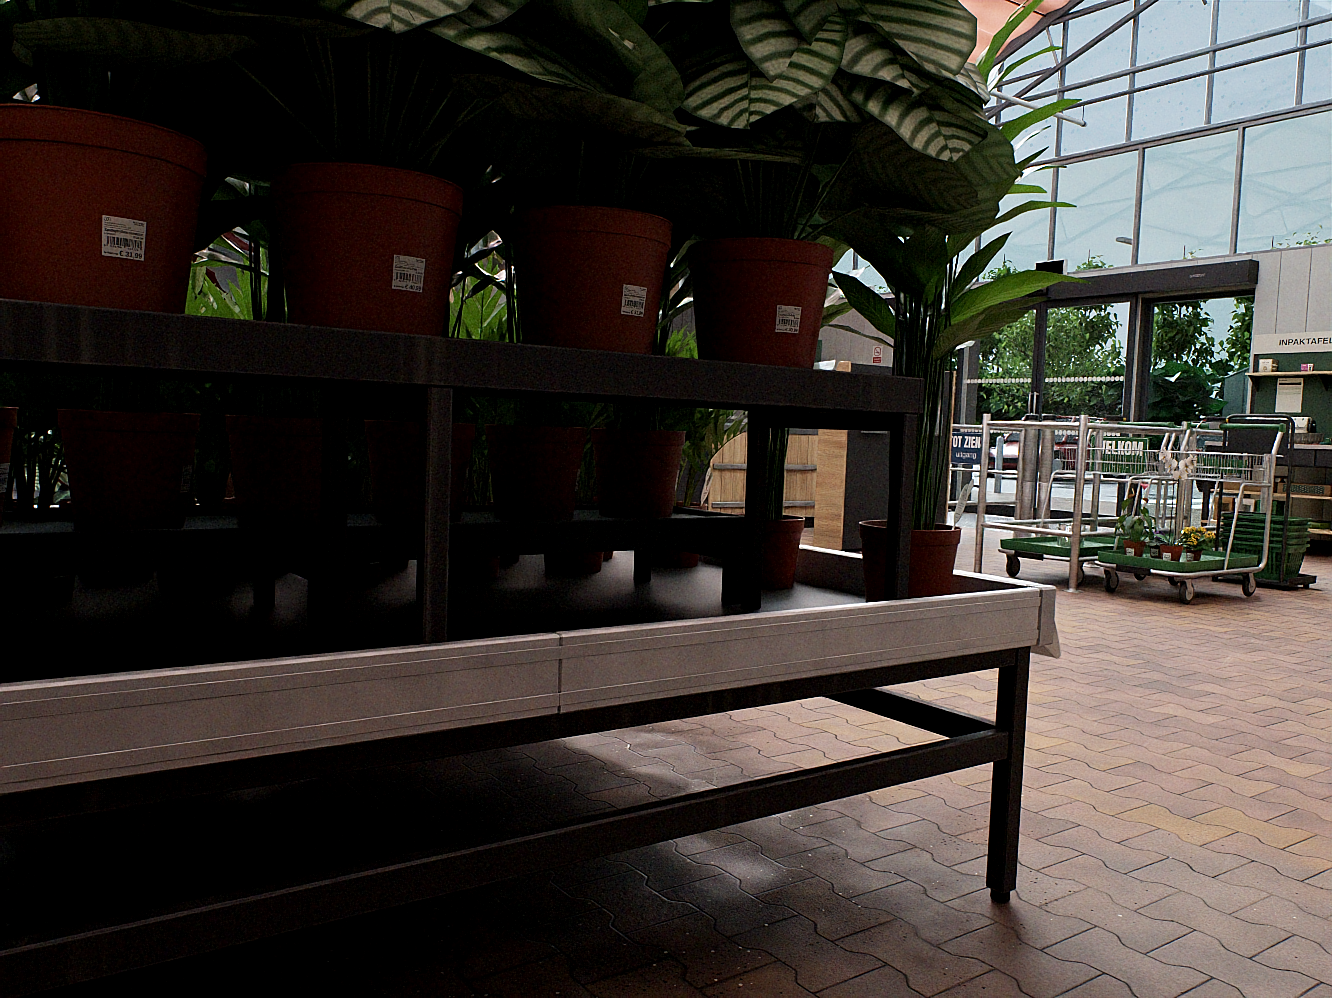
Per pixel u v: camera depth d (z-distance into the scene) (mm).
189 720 1044
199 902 1108
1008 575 6582
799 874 2000
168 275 1147
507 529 1745
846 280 1864
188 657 1436
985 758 1842
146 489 1501
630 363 1361
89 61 1108
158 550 1438
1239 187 9664
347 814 2217
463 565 2210
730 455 8773
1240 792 2576
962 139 1502
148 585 2012
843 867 2040
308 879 1172
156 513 1518
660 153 1421
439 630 1235
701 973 1622
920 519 1935
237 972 1575
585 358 1321
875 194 1771
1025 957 1711
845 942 1739
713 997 1555
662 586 2244
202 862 1955
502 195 1748
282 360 1108
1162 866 2103
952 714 1988
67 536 1374
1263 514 7201
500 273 1975
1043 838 2228
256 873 1917
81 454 1477
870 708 2159
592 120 1408
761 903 1871
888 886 1962
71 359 996
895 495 1688
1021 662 1871
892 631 1631
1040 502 8878
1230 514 6629
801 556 2377
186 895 1819
